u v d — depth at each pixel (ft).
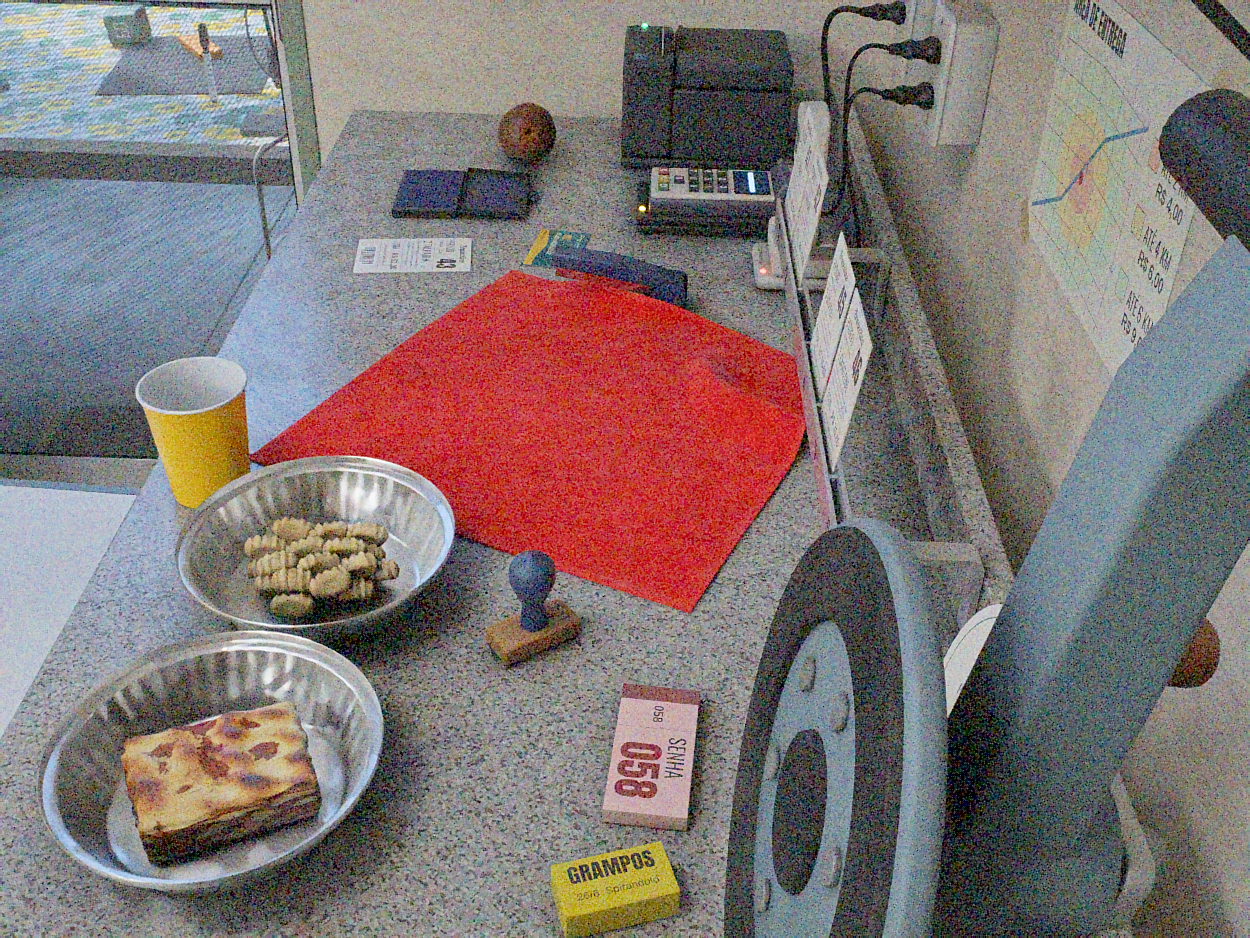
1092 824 1.106
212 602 2.775
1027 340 3.422
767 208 4.479
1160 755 2.480
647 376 3.726
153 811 2.288
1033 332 3.372
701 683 2.730
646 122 4.862
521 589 2.676
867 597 1.036
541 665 2.763
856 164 4.492
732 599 2.951
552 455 3.390
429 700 2.673
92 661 2.744
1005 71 3.719
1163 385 0.877
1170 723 2.439
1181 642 0.949
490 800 2.463
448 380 3.684
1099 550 0.915
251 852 2.347
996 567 2.704
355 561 2.856
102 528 4.387
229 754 2.400
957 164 4.256
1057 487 3.139
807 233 3.421
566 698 2.686
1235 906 2.157
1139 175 2.671
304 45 5.431
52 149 6.215
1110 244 2.823
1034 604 1.004
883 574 1.030
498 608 2.909
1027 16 3.519
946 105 3.915
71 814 2.300
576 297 4.069
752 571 3.034
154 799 2.308
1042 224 3.311
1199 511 0.881
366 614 2.663
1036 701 0.990
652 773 2.473
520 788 2.488
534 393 3.638
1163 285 2.529
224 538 2.982
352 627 2.721
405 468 3.085
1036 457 3.311
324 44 5.440
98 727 2.461
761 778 1.319
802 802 1.119
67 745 2.386
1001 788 1.045
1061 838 1.078
